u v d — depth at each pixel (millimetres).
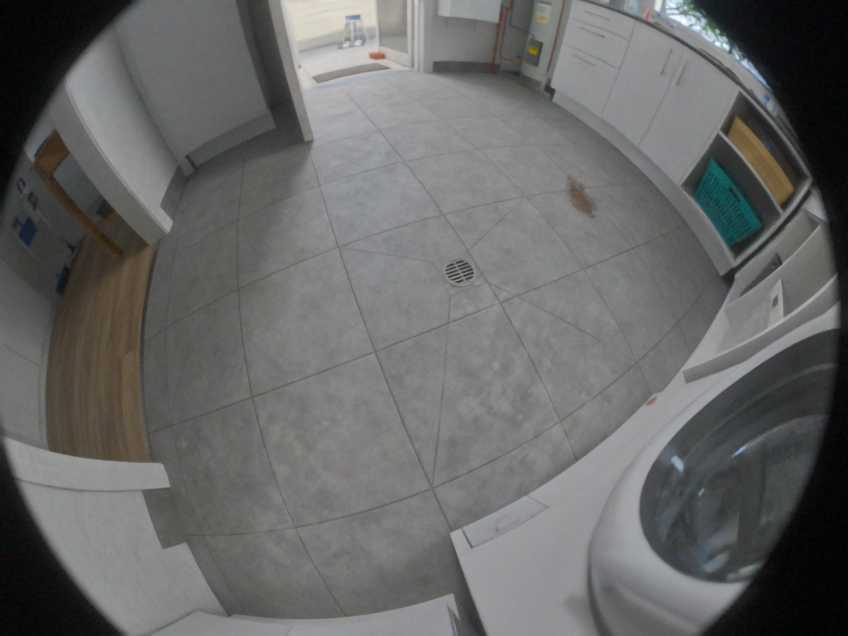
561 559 175
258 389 501
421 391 504
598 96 823
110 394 460
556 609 103
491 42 1121
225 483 413
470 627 256
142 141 476
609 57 566
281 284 601
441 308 573
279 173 792
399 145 834
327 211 695
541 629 86
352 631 200
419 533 394
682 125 477
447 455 456
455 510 412
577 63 771
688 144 509
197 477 409
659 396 422
